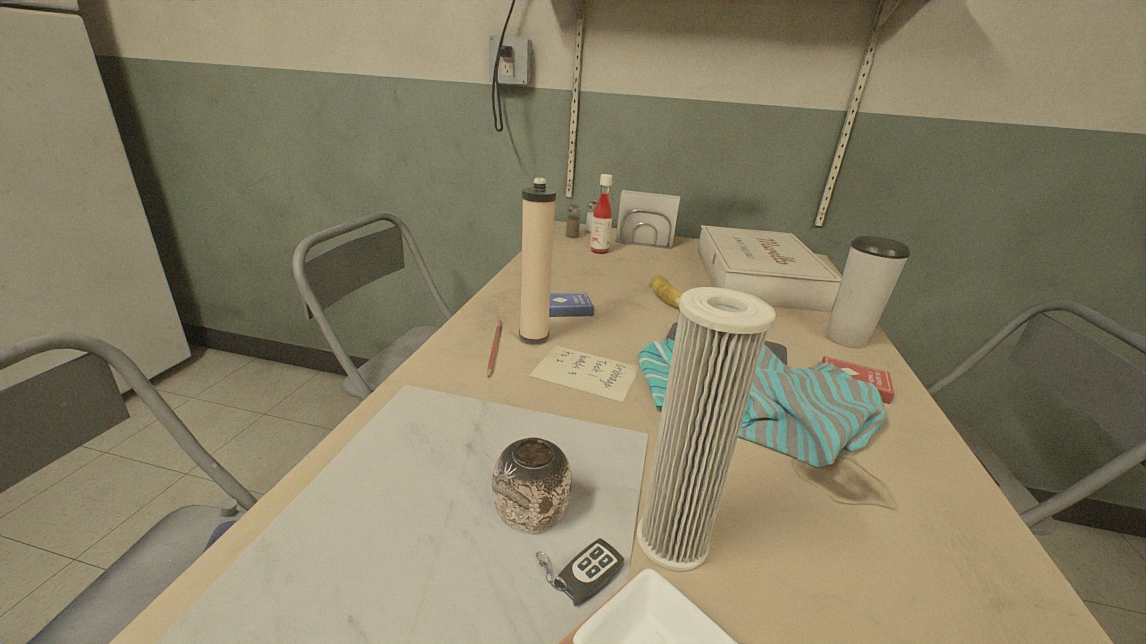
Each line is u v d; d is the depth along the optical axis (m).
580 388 0.688
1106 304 1.244
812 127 1.232
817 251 1.355
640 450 0.579
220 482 0.801
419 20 1.344
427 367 0.714
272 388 1.876
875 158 1.228
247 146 1.640
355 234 1.687
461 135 1.453
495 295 0.955
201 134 1.663
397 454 0.548
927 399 0.719
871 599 0.429
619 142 1.356
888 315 1.383
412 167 1.532
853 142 1.225
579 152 1.393
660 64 1.253
